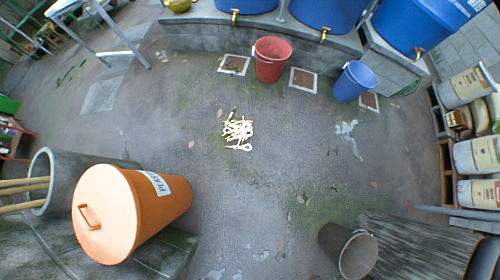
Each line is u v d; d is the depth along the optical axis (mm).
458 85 639
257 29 782
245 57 1054
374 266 465
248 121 798
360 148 852
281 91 963
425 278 227
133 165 740
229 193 783
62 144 863
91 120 922
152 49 1123
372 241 480
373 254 459
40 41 1240
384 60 691
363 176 800
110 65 1095
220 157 838
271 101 940
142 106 942
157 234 585
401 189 761
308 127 890
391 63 680
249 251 695
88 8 1085
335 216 738
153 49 1122
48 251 190
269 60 724
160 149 852
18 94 1164
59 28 1607
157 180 488
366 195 765
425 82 1080
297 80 991
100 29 1377
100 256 249
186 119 906
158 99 954
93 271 235
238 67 1022
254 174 811
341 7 517
